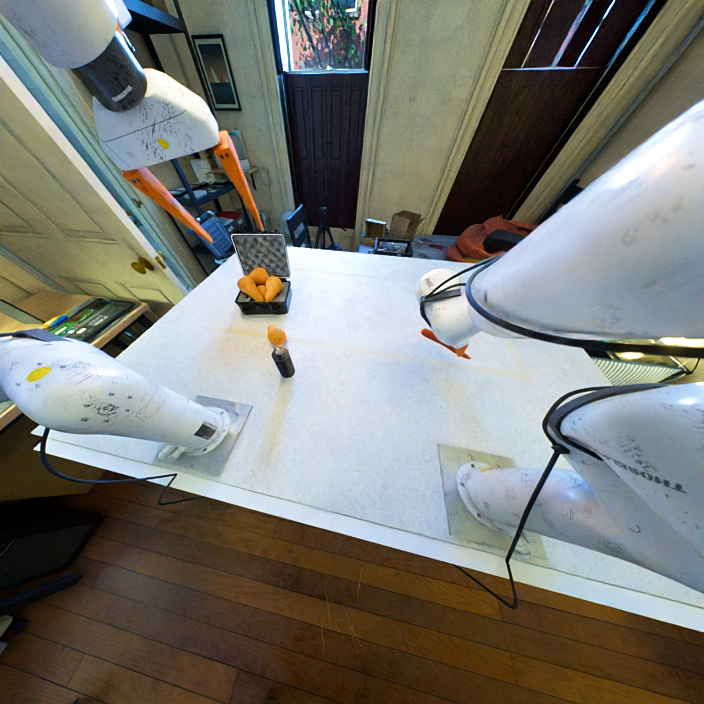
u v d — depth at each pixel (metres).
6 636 0.789
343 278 0.899
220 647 0.774
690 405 0.109
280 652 0.767
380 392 0.531
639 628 0.804
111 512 1.034
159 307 1.105
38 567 0.798
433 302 0.308
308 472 0.413
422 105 1.487
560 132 1.579
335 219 2.422
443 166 1.740
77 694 0.710
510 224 1.709
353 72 1.559
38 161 0.578
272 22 1.336
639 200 0.055
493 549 0.340
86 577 0.889
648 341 1.083
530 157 1.725
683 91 1.133
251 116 1.691
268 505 0.380
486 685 0.723
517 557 0.334
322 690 0.716
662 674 0.738
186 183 1.373
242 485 0.398
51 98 0.999
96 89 0.156
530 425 0.476
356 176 2.039
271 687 0.720
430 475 0.410
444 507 0.376
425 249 1.835
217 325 0.697
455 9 1.174
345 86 1.579
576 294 0.075
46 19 0.121
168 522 1.010
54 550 0.840
